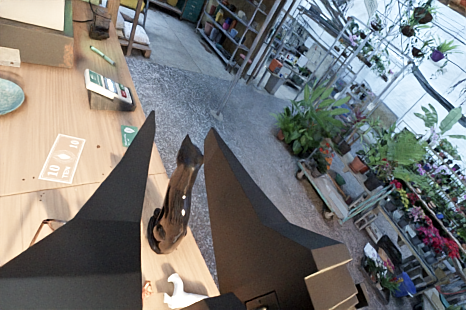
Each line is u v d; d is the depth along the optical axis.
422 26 2.933
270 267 0.070
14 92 0.436
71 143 0.460
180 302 0.367
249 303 0.076
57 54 0.557
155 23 4.020
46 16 0.496
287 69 9.439
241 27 4.575
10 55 0.480
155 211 0.453
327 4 4.339
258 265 0.075
